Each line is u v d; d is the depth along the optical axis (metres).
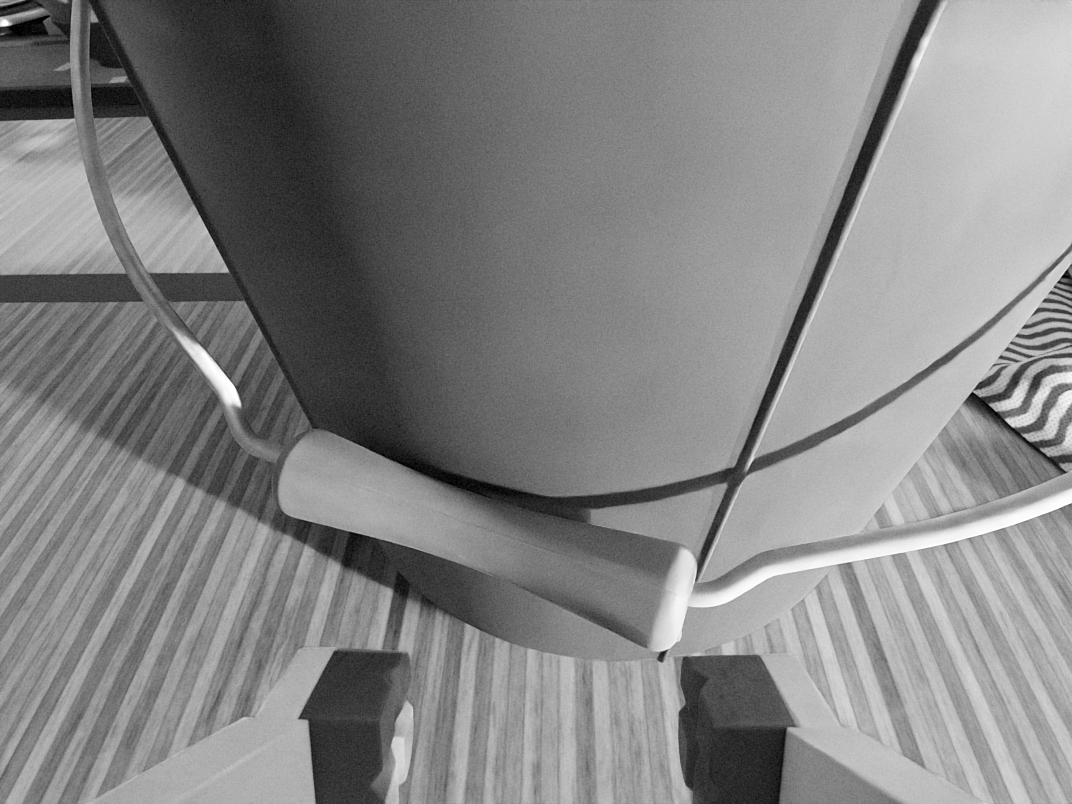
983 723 0.215
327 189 0.110
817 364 0.122
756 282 0.105
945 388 0.147
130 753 0.214
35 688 0.230
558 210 0.098
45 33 1.126
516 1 0.078
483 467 0.155
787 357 0.118
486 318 0.118
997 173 0.097
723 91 0.083
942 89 0.084
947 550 0.265
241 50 0.098
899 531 0.129
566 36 0.080
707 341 0.115
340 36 0.088
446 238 0.107
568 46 0.081
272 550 0.272
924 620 0.243
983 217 0.103
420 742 0.216
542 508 0.161
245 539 0.276
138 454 0.313
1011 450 0.304
